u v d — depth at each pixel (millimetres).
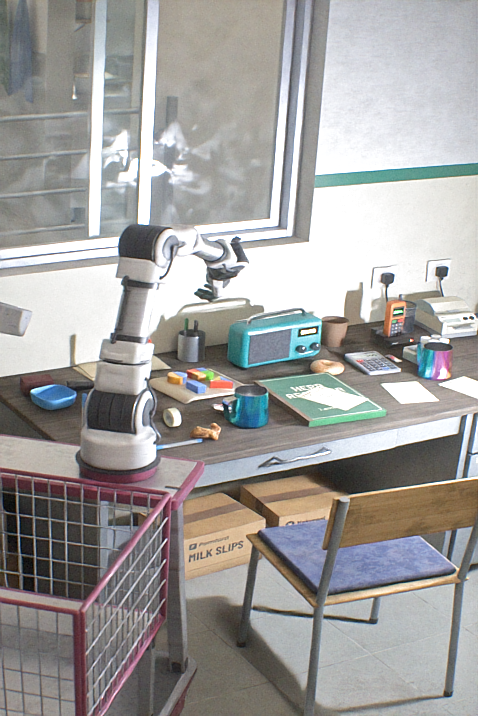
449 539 3935
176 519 2927
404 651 3652
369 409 3559
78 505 3362
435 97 3991
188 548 3920
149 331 3895
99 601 2469
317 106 3828
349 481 4287
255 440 3391
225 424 3477
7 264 3653
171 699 3179
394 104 3931
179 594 3089
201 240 2986
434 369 3801
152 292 2854
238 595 3910
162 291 3852
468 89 4036
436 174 4132
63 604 2986
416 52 3880
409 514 3085
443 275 4291
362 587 3214
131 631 2708
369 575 3249
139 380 2850
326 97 3806
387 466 4093
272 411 3569
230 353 3839
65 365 3811
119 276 2842
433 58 3919
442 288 4365
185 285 3880
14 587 3704
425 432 3699
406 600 3914
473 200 4253
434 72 3945
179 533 2961
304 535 3432
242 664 3565
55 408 3499
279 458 3433
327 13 3684
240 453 3330
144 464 2921
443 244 4279
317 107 3829
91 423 2877
